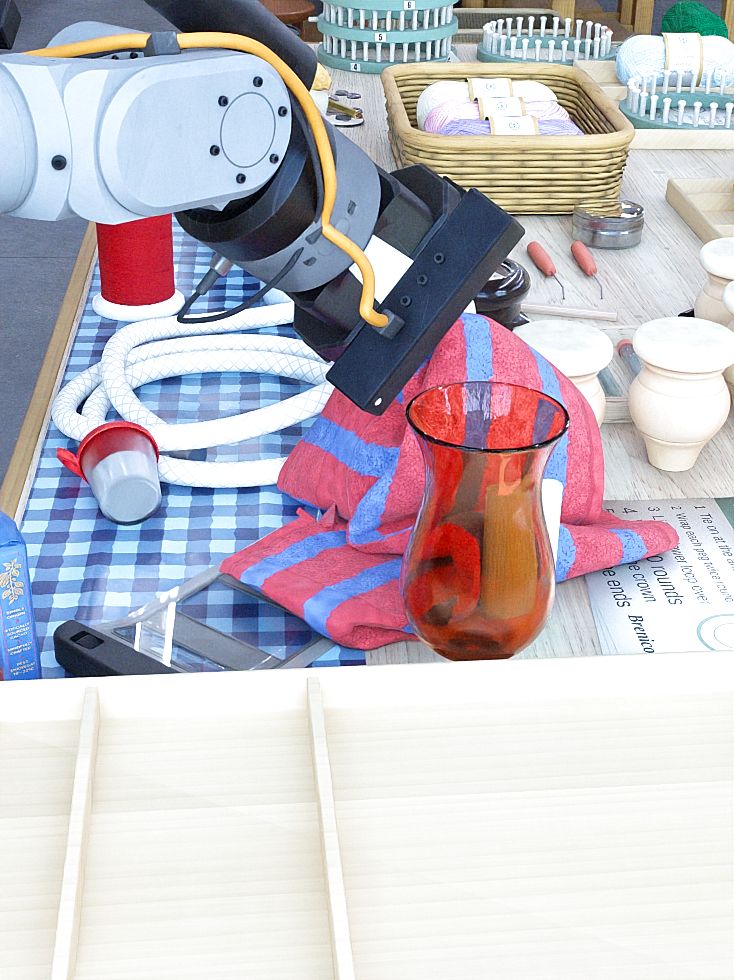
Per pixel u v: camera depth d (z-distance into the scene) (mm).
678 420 1013
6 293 3455
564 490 925
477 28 3566
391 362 758
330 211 736
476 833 635
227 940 578
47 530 963
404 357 757
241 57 654
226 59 648
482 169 1537
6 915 588
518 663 714
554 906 597
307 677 705
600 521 965
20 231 3857
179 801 650
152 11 6603
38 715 700
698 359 990
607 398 1114
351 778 666
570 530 890
